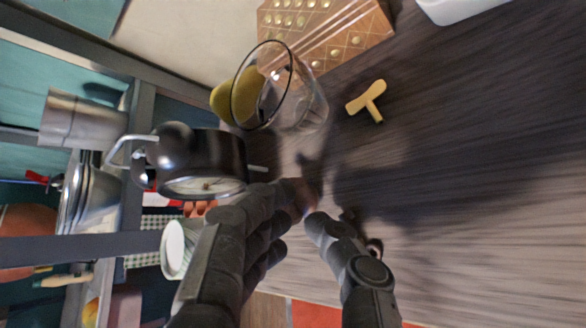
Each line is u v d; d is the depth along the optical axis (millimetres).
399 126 200
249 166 295
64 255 263
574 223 128
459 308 154
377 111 206
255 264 179
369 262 142
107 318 871
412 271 176
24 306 1032
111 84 444
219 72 427
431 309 164
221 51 377
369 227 203
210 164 235
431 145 181
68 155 811
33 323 1068
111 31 314
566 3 143
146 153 219
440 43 189
